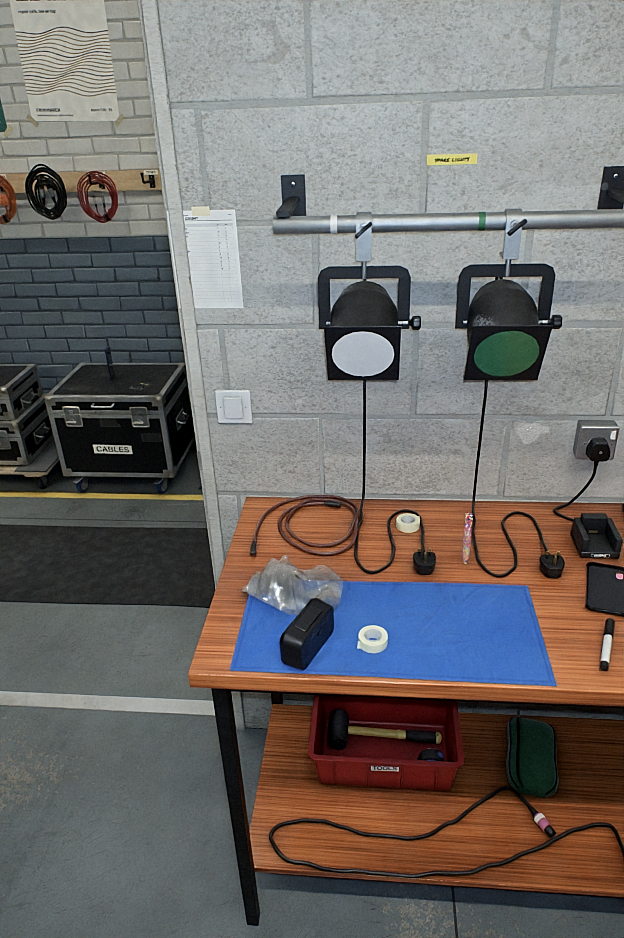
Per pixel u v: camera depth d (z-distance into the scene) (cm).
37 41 303.3
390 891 177.7
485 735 195.0
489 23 124.8
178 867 185.1
